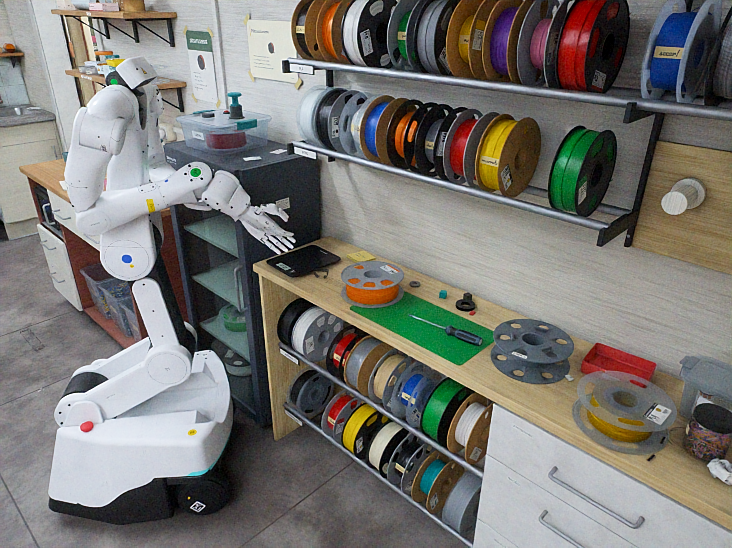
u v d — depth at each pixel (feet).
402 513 6.514
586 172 3.882
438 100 5.315
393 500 6.682
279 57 6.726
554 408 4.105
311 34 5.302
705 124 3.807
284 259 6.278
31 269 12.273
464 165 4.454
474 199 5.393
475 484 5.458
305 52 5.535
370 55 4.982
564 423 3.961
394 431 6.152
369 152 5.337
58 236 9.791
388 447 6.052
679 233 4.093
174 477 6.044
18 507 6.562
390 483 6.198
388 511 6.538
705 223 3.947
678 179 3.978
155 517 6.173
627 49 4.001
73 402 6.023
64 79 13.004
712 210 3.888
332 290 5.742
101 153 4.381
